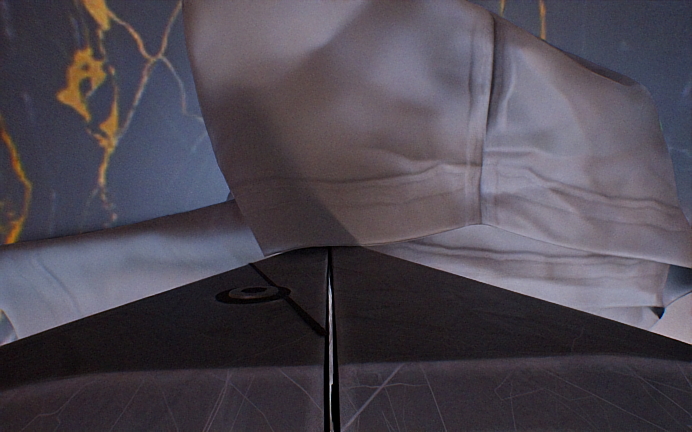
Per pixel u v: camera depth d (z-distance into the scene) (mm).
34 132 153
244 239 131
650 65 156
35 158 153
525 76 107
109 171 154
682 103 157
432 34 114
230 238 131
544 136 117
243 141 94
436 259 127
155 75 152
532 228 124
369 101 119
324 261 68
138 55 152
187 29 107
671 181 136
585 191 127
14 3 151
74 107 152
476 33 109
